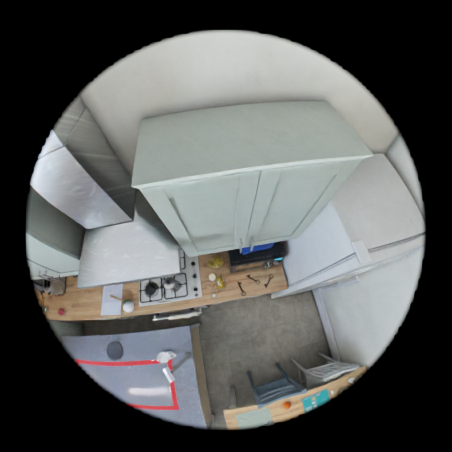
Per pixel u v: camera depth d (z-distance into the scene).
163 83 0.535
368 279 1.363
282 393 1.206
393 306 1.097
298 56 0.502
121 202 0.736
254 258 1.411
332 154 0.512
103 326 2.225
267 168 0.541
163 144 0.548
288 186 0.661
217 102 0.632
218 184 0.572
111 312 1.488
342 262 0.822
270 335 2.159
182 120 0.604
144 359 1.471
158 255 0.859
